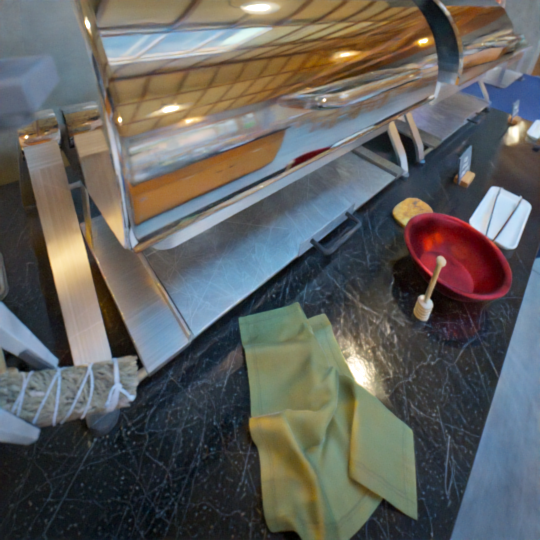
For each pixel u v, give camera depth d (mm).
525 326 1349
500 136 1068
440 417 356
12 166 639
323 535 265
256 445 318
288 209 558
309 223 534
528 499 887
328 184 636
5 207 546
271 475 299
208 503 281
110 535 260
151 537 261
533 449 986
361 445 316
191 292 402
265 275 436
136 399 338
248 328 415
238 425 329
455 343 431
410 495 299
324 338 414
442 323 455
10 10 562
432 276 438
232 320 423
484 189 772
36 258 469
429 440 337
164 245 346
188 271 427
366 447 316
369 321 444
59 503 271
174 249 455
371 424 333
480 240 552
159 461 300
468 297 455
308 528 271
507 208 708
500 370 408
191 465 300
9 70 143
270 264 452
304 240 472
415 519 286
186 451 308
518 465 949
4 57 576
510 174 852
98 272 461
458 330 448
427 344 426
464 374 398
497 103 1567
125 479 287
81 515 267
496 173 847
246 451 313
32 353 227
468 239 567
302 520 273
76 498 274
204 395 348
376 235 592
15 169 644
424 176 791
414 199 683
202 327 366
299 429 320
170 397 343
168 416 329
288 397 350
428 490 304
